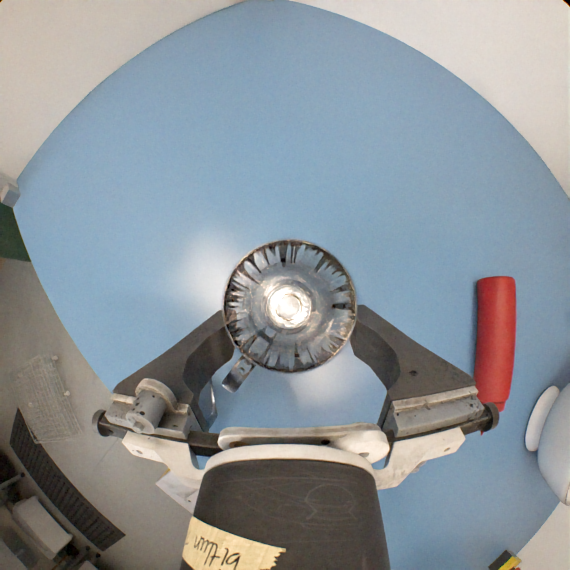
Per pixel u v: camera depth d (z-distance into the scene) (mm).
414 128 286
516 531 194
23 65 130
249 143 282
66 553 640
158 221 271
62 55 185
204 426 93
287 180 275
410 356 99
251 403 247
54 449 885
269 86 295
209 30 326
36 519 624
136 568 770
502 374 195
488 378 207
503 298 206
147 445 70
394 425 73
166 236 268
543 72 139
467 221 269
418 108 292
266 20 328
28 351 956
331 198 272
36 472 839
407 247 265
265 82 297
